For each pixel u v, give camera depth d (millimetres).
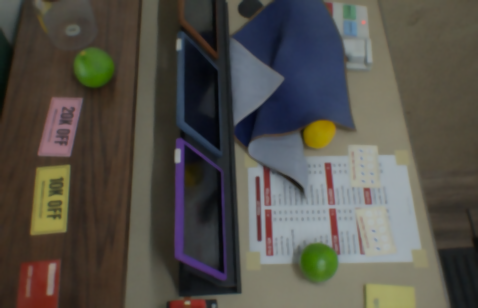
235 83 1135
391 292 927
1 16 1316
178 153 877
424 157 2000
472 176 2082
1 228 826
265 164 1055
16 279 787
